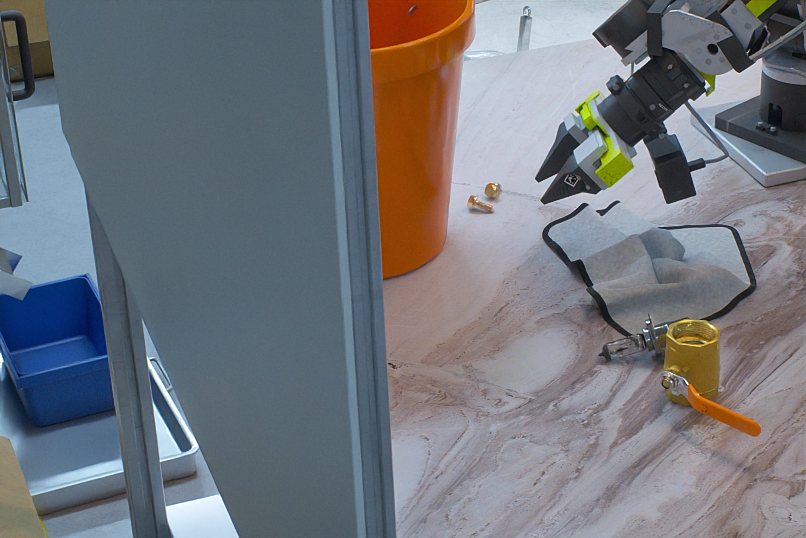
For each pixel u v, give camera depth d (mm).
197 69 1416
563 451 1732
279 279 1279
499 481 1696
